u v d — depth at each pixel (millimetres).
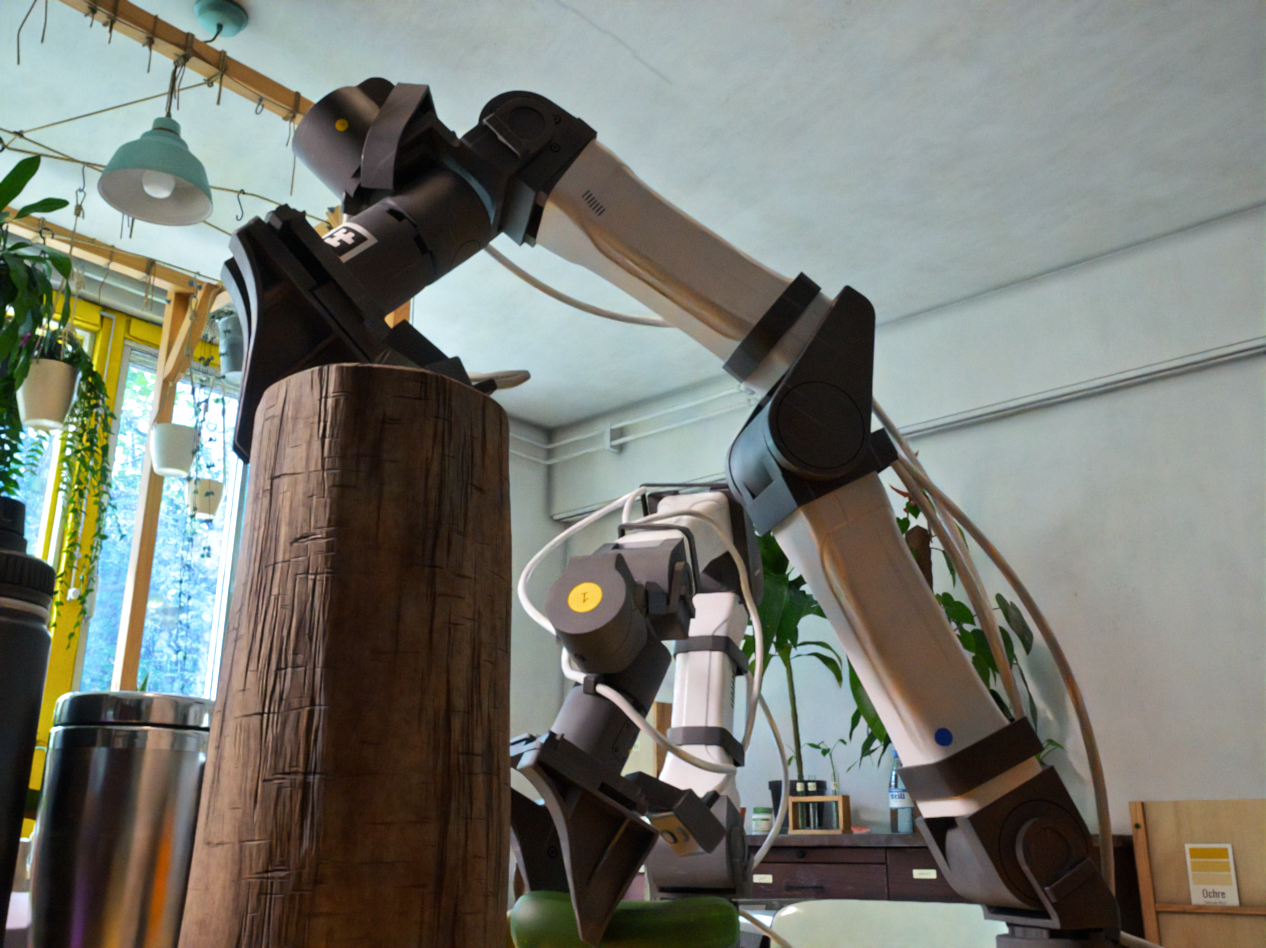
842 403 672
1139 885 2841
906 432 3592
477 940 397
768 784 3512
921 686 652
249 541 437
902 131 2718
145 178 2146
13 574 517
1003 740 635
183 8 2327
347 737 393
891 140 2753
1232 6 2311
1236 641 2923
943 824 676
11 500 534
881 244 3227
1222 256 3066
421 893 387
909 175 2896
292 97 2390
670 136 2740
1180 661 2999
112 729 532
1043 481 3363
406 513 421
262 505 432
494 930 408
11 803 501
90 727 533
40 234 2698
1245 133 2721
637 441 4345
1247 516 2975
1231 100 2601
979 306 3515
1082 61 2474
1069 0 2296
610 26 2373
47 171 2892
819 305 703
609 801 729
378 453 424
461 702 414
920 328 3636
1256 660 2882
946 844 672
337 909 378
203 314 3085
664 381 4182
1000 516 3425
